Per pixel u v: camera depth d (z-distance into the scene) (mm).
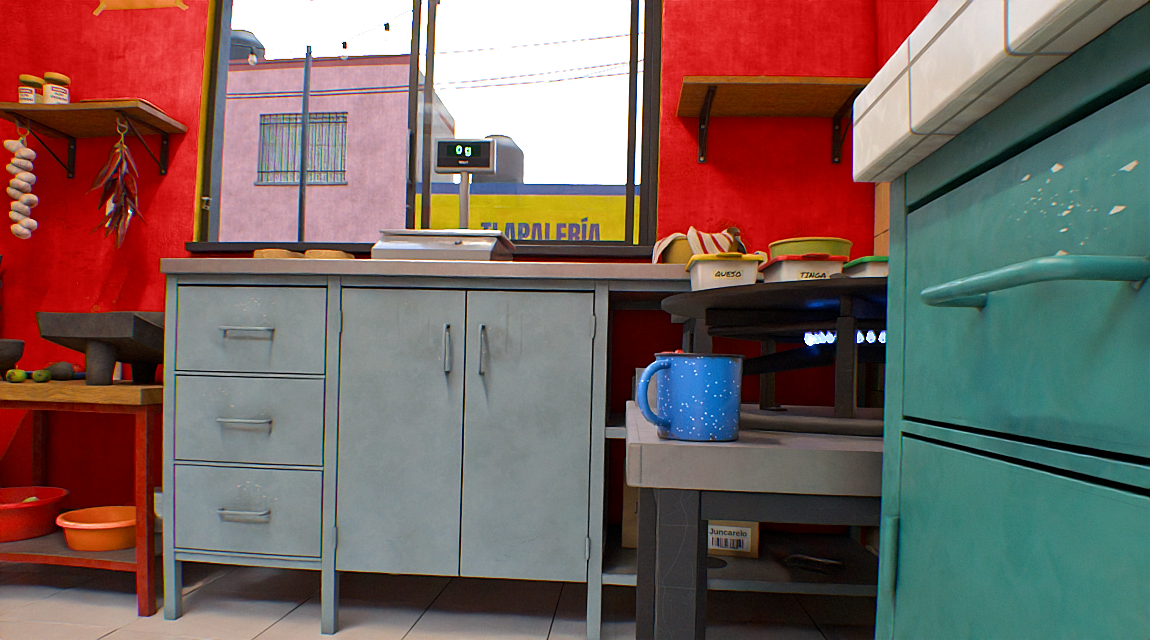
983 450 361
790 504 555
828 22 2104
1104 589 257
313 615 1803
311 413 1677
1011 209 333
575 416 1629
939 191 430
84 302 2294
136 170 2049
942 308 412
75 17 2293
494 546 1645
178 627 1665
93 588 1902
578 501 1629
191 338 1700
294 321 1679
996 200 349
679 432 587
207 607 1818
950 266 402
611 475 2161
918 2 1750
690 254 1623
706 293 764
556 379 1630
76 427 2299
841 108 2009
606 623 1805
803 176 2113
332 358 1673
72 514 1877
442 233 1799
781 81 1860
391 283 1661
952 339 398
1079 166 278
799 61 2112
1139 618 240
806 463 551
